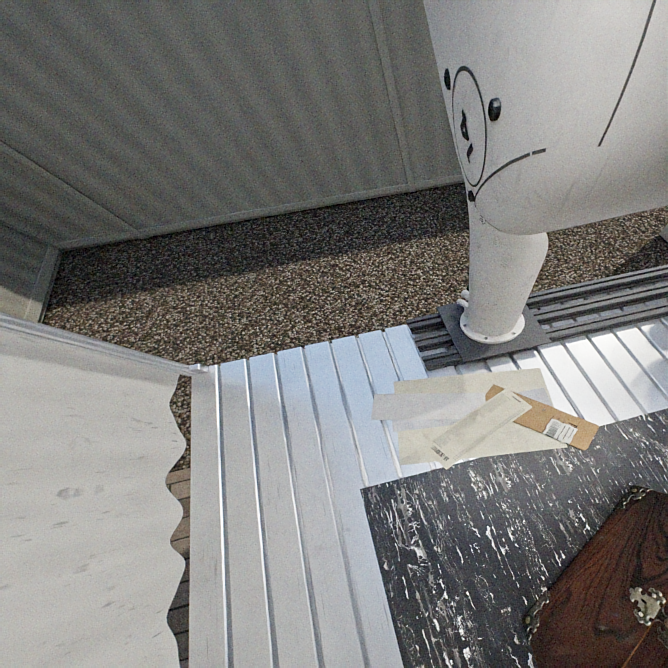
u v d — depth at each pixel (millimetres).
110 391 353
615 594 241
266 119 1420
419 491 359
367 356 451
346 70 1322
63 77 1133
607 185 74
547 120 57
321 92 1374
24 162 1337
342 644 295
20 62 1073
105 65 1131
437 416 402
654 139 64
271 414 411
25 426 259
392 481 365
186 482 1151
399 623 301
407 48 1302
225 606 312
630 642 198
